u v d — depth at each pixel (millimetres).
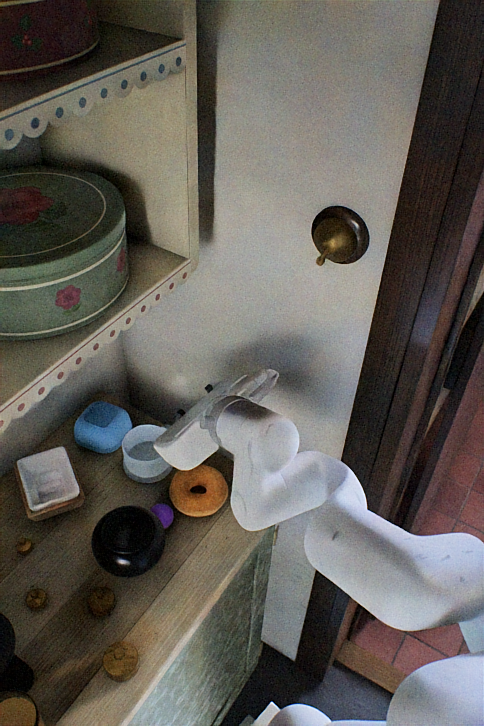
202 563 1028
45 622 945
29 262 684
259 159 872
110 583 996
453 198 739
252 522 788
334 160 810
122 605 970
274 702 1661
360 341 957
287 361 1072
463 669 524
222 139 888
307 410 1114
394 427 1004
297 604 1543
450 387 1201
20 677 861
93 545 967
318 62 747
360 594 598
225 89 839
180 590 991
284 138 832
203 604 975
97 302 763
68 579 998
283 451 784
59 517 1083
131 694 873
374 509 1149
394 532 614
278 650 1762
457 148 703
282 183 874
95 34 631
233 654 1357
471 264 927
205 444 903
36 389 706
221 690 1402
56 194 796
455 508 2137
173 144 782
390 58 698
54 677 886
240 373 965
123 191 879
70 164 908
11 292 696
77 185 815
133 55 642
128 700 866
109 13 723
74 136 871
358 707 1656
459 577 576
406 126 732
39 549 1036
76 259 703
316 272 929
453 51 648
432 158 726
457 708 489
